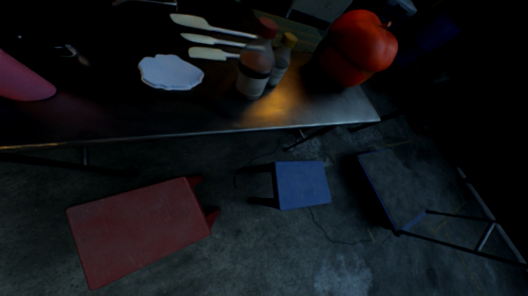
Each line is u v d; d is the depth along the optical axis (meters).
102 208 0.390
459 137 2.267
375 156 1.338
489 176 2.061
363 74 0.450
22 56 0.221
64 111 0.225
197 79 0.326
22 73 0.187
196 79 0.324
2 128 0.194
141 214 0.415
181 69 0.318
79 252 0.349
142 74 0.290
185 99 0.307
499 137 1.958
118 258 0.368
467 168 2.203
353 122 0.512
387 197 1.194
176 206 0.452
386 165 1.351
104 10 0.311
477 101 2.043
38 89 0.207
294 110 0.419
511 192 1.937
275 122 0.376
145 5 0.357
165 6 0.380
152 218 0.421
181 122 0.286
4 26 0.236
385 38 0.371
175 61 0.320
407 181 1.384
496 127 1.960
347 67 0.428
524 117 1.774
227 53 0.391
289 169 0.656
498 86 1.875
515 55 1.731
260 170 0.817
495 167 1.991
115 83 0.267
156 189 0.449
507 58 1.779
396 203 1.208
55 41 0.239
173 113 0.287
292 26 0.592
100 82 0.258
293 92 0.447
